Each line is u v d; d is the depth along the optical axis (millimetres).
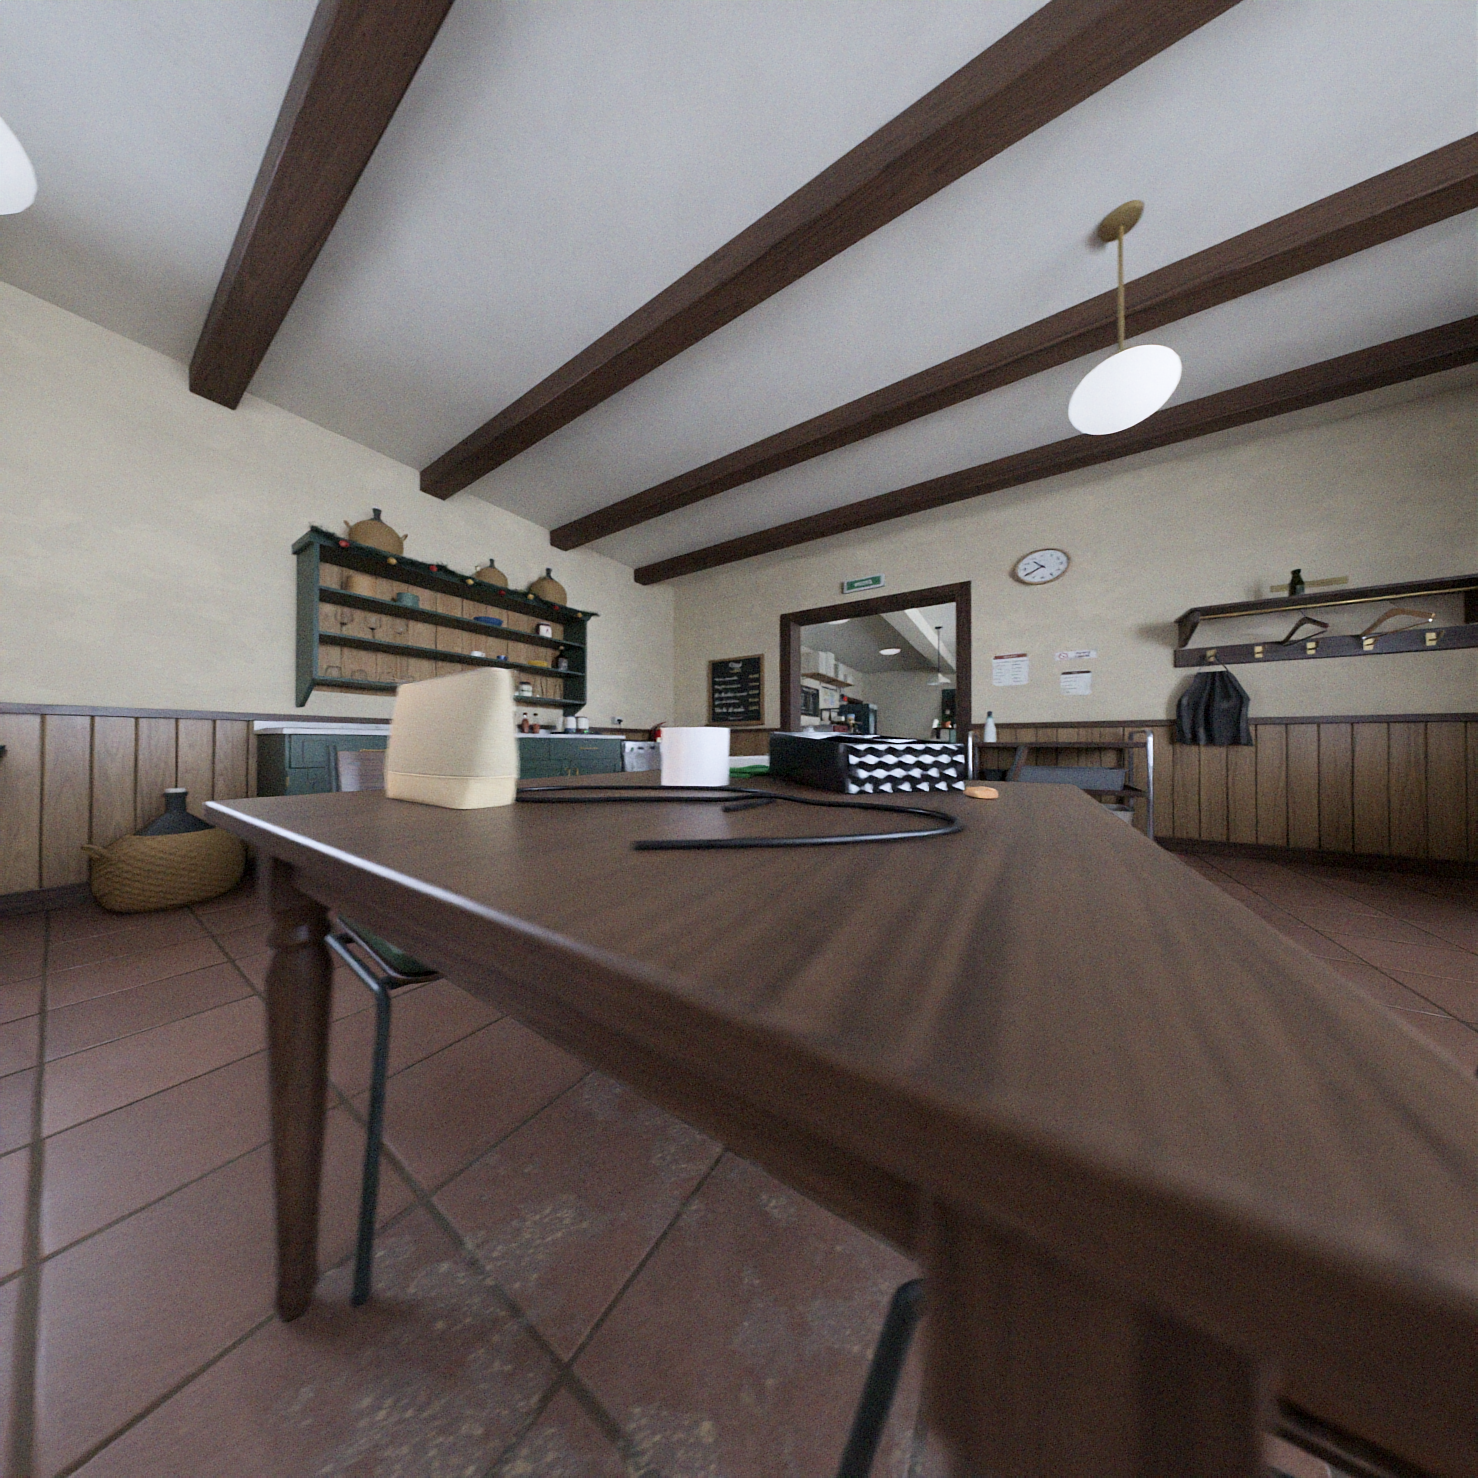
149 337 1835
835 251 1405
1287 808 2375
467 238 1475
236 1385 435
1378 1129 71
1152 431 2243
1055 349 1759
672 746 656
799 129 1213
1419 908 1704
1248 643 2454
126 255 1527
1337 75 1115
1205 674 2505
